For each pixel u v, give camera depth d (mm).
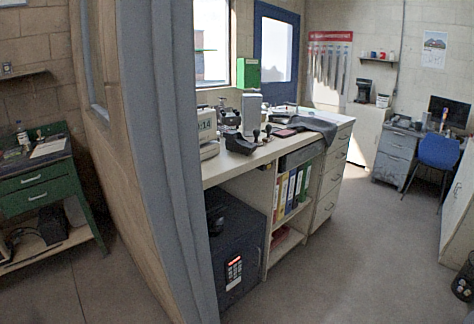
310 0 2853
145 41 283
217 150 800
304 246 1554
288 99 3361
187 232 446
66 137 1246
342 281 1237
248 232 972
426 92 2150
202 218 482
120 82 304
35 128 1227
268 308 1100
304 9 2967
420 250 1381
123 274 1258
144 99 313
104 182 1107
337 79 2953
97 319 931
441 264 1208
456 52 1730
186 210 426
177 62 331
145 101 316
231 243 906
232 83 2561
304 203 1352
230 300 1077
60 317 878
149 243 501
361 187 2323
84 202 1187
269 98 3033
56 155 984
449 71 1862
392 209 1910
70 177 1089
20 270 1088
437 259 1264
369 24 2390
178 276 482
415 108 2313
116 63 301
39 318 829
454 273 1111
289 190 1177
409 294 1058
